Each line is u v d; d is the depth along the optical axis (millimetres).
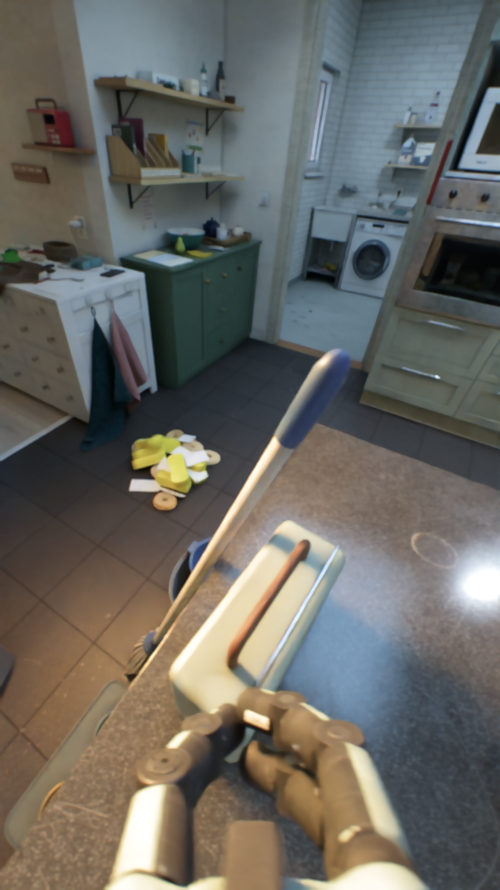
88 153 1779
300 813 166
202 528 1666
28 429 2150
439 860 324
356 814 115
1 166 2193
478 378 2041
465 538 604
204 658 317
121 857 124
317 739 159
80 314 1767
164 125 2083
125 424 2241
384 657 453
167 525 1668
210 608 488
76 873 306
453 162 1759
